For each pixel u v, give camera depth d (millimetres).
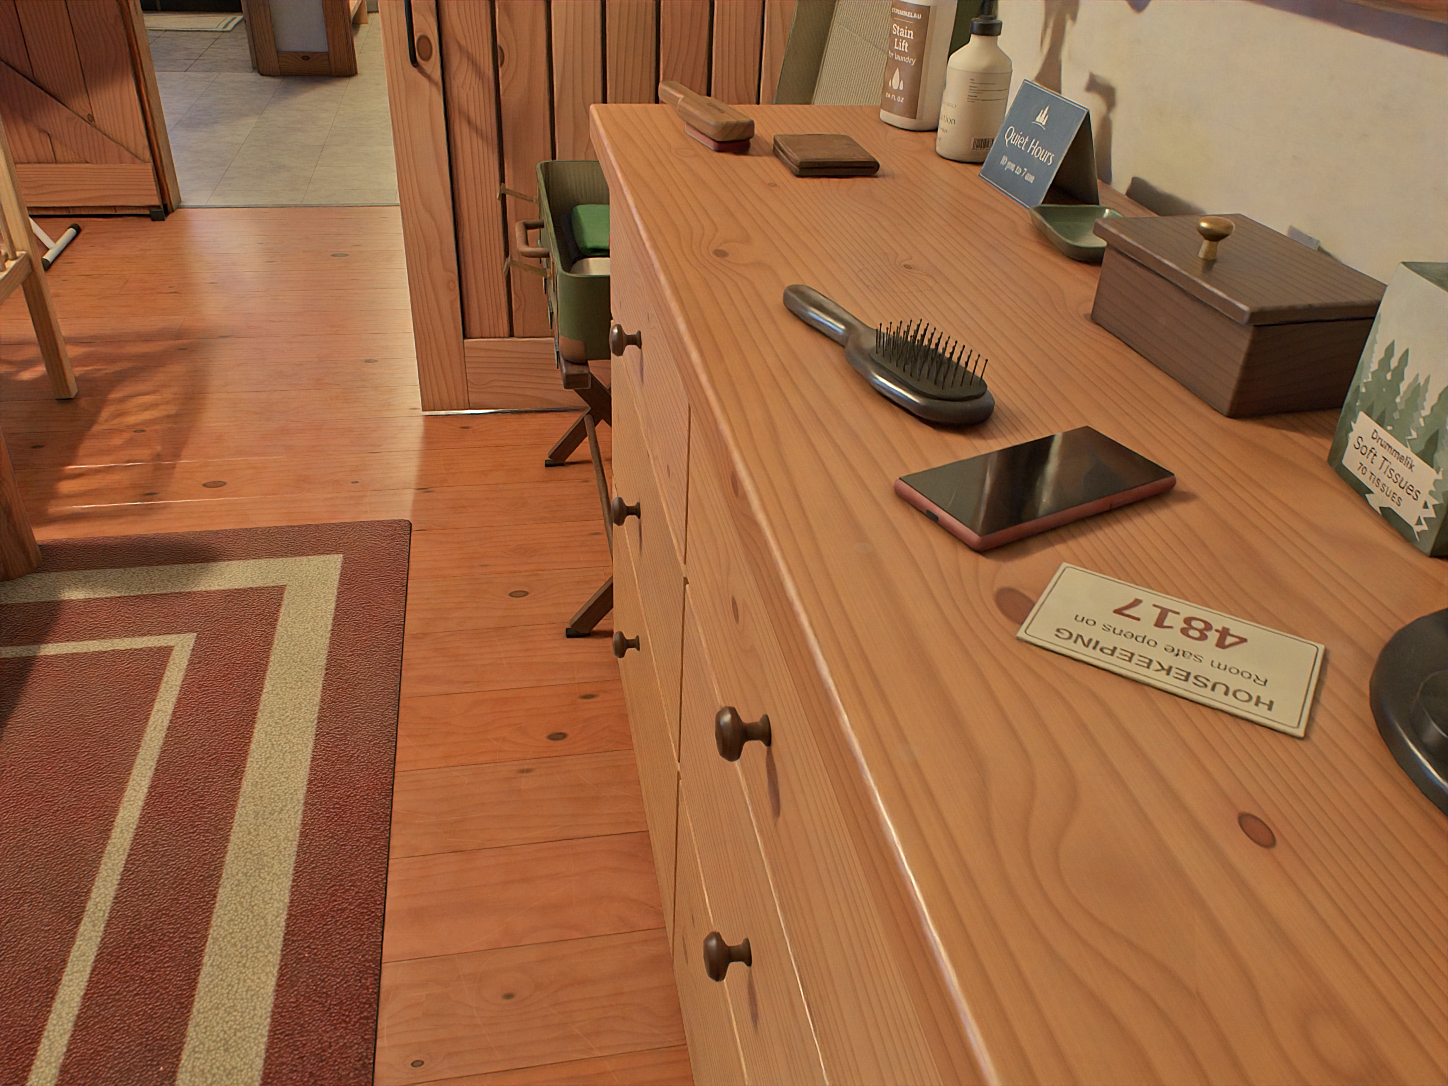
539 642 1936
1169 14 1146
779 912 718
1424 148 846
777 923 722
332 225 3722
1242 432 742
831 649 531
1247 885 423
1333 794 465
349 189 4062
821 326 840
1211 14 1080
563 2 2209
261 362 2820
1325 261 797
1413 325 629
